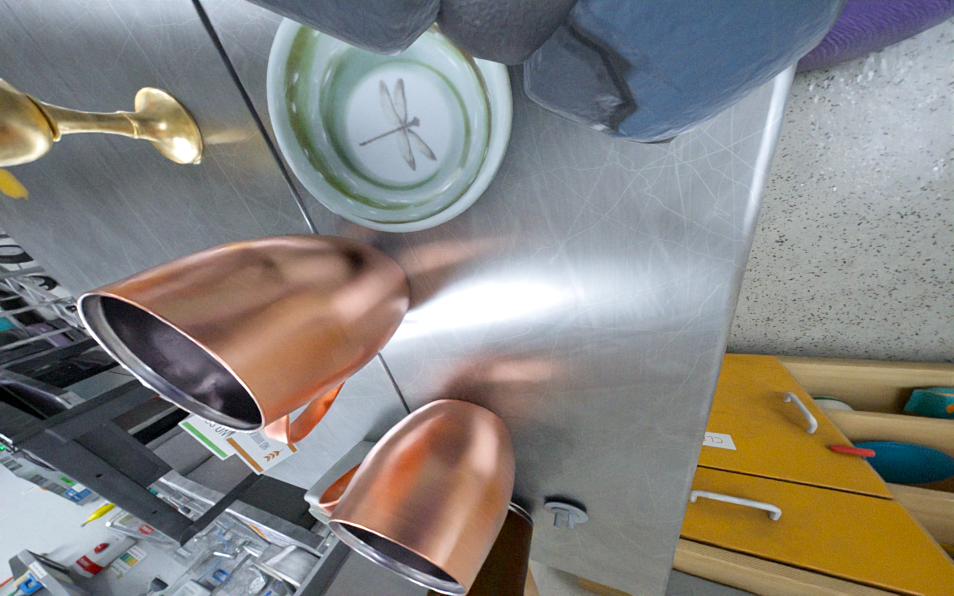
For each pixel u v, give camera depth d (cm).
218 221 20.7
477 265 15.6
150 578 154.7
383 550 18.8
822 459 60.5
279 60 11.0
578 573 33.9
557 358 17.3
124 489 71.6
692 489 59.3
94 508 203.5
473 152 11.5
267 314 9.9
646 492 21.4
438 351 20.5
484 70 9.4
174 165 19.0
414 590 33.1
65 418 63.1
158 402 271.9
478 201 13.6
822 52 53.1
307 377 10.9
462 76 10.3
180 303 8.9
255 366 9.3
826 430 66.1
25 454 99.2
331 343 11.3
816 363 87.5
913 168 65.4
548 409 20.0
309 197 16.8
